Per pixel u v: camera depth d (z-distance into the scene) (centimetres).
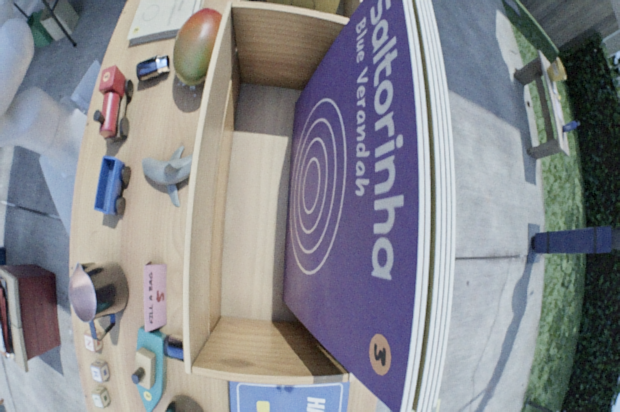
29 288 56.8
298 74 39.5
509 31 189.3
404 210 14.3
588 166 210.0
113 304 29.9
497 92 163.7
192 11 40.4
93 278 25.9
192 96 41.3
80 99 40.2
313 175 30.7
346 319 19.7
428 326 12.7
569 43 212.9
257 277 40.1
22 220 75.0
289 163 42.9
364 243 18.3
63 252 86.1
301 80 41.2
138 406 32.9
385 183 16.4
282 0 37.9
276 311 40.3
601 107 164.0
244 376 21.7
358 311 18.1
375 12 18.5
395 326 13.8
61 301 82.3
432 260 13.2
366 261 17.8
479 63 161.5
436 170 13.5
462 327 133.9
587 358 162.1
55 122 26.8
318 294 25.9
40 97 21.1
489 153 151.9
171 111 40.2
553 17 195.0
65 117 30.2
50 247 83.0
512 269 149.7
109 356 32.7
